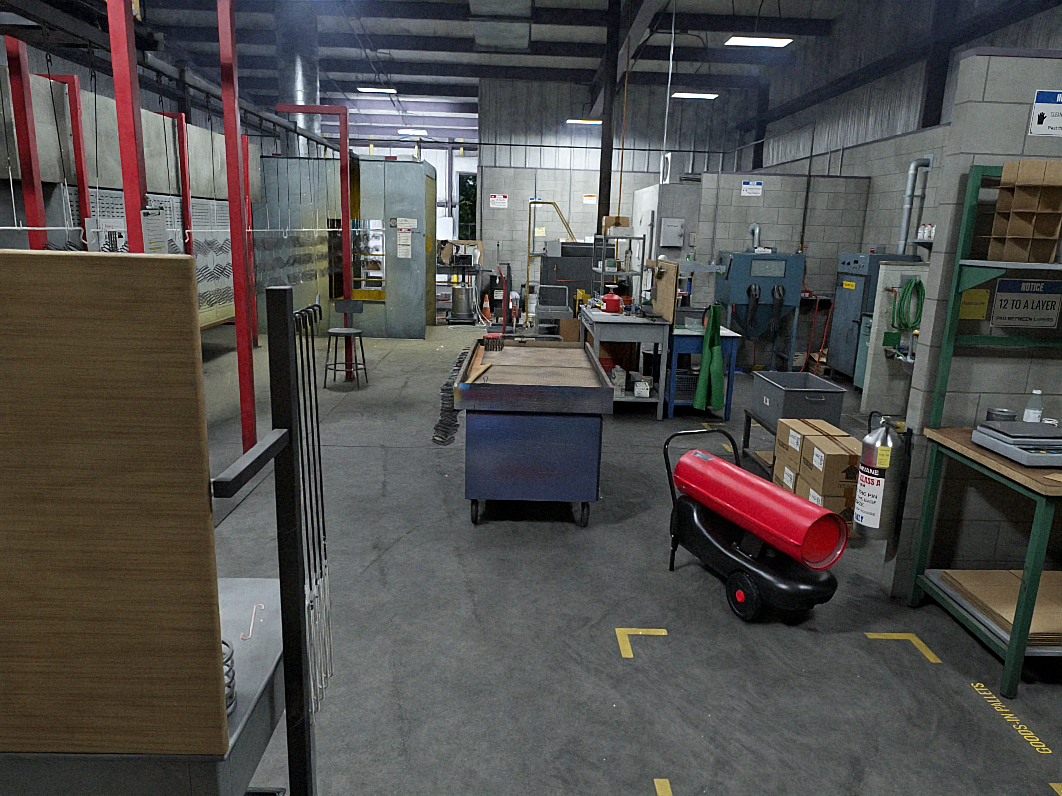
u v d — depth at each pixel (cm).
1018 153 306.2
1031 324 322.5
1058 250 315.7
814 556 307.5
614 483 499.2
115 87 326.0
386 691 268.8
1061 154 306.7
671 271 649.2
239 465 104.4
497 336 880.7
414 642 301.0
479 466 407.9
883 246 878.1
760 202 921.5
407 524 419.3
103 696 104.8
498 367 466.9
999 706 272.0
